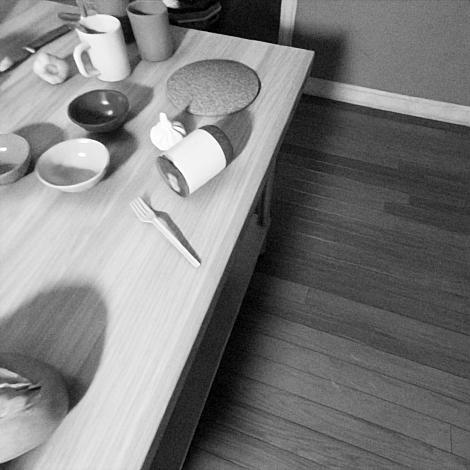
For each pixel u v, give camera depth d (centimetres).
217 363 95.8
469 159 180.7
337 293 135.4
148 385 36.2
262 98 66.1
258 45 78.0
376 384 116.1
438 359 121.1
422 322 128.8
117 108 61.2
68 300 41.7
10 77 69.2
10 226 48.0
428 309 131.9
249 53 75.9
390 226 154.8
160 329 39.7
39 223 48.3
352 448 105.4
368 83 197.3
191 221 48.8
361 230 153.4
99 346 38.5
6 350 38.2
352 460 103.7
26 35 78.9
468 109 189.7
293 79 70.1
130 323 40.1
